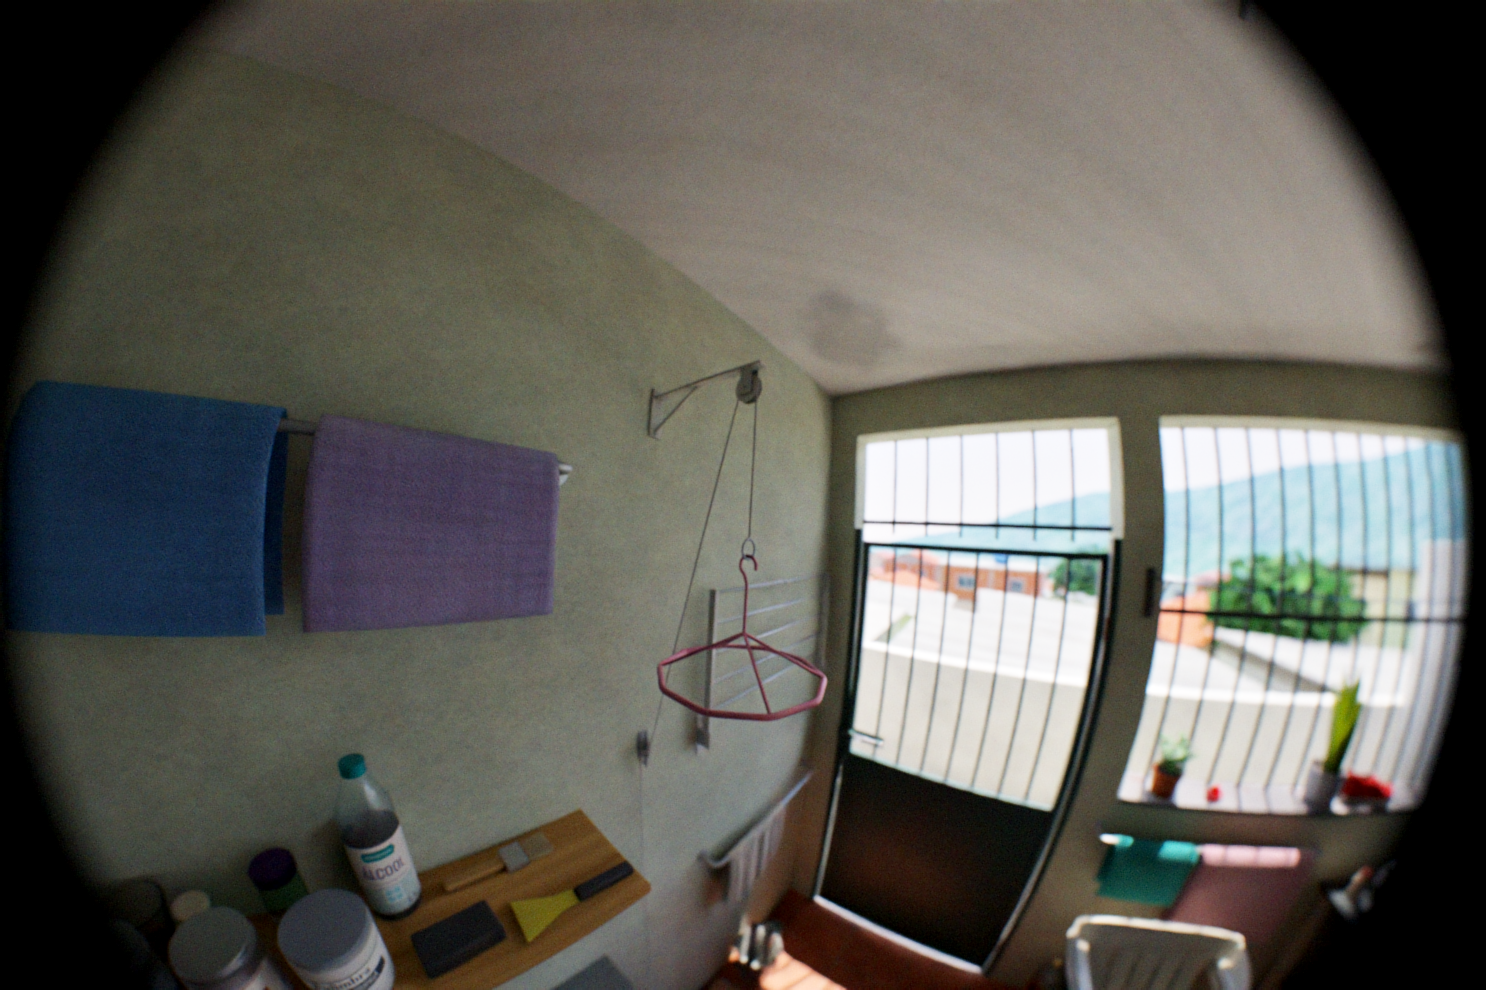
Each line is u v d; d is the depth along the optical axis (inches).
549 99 12.46
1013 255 21.63
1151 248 14.79
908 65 9.96
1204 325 18.67
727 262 28.32
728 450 36.25
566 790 22.23
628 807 26.67
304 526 9.22
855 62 10.47
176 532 5.13
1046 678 77.24
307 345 10.40
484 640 18.51
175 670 5.67
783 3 7.83
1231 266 11.34
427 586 13.26
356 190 10.07
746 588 21.21
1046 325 29.20
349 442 10.60
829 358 45.04
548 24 8.03
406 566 12.55
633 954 25.67
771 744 45.91
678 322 29.89
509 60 9.45
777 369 43.65
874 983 34.10
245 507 7.35
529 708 20.55
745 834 41.83
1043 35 5.75
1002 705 83.53
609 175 18.81
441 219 14.20
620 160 17.64
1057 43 5.79
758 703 42.66
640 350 26.83
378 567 11.61
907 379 48.46
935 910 39.34
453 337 16.22
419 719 15.21
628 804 26.69
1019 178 14.74
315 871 8.71
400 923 9.61
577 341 22.48
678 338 30.01
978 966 31.58
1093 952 17.43
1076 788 30.92
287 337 9.54
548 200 19.11
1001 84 9.27
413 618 12.72
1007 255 21.85
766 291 32.23
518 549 16.73
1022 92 9.21
